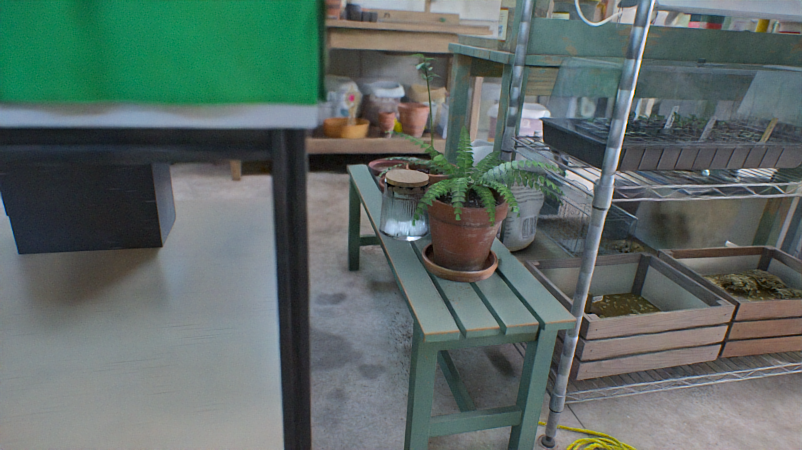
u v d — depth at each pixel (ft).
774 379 4.694
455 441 3.780
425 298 3.185
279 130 1.683
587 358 3.651
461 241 3.312
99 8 1.385
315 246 6.815
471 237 3.290
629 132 3.816
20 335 3.474
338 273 6.138
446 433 3.399
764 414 4.245
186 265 4.548
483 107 10.979
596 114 12.183
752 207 6.442
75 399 2.947
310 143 9.281
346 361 4.583
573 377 3.742
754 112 6.883
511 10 4.298
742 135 3.837
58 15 1.344
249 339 3.579
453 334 2.876
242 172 9.727
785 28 5.144
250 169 9.940
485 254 3.452
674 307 4.392
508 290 3.343
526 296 3.282
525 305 3.247
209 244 4.978
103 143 1.593
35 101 1.404
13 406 2.870
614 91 4.531
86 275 4.282
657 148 3.307
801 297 4.434
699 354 3.965
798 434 4.050
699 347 3.936
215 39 1.466
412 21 8.940
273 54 1.552
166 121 1.557
